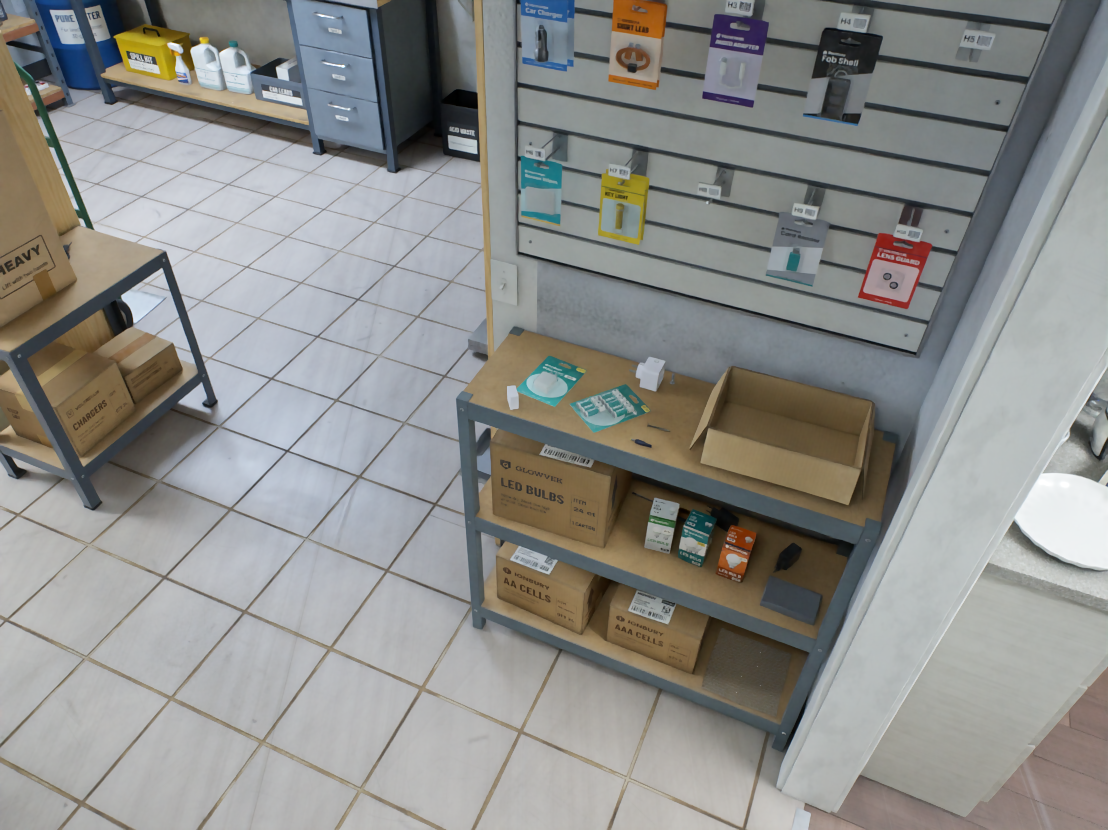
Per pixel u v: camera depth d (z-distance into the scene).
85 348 3.000
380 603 2.509
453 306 3.659
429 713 2.252
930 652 1.588
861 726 1.809
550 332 2.022
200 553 2.633
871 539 1.605
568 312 1.960
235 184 4.441
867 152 1.451
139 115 5.051
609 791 2.109
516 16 1.548
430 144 4.861
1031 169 1.320
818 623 1.893
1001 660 1.698
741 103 1.388
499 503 2.071
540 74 1.599
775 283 1.671
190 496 2.808
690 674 2.223
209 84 4.884
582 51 1.538
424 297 3.706
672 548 2.043
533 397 1.856
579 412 1.822
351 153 4.751
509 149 1.751
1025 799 2.122
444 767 2.145
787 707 2.074
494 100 1.694
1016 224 1.297
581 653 2.297
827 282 1.624
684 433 1.781
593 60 1.541
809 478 1.616
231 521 2.731
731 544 1.907
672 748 2.195
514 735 2.212
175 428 3.050
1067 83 1.251
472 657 2.380
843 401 1.740
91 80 5.261
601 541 2.021
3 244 2.326
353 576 2.579
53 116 5.006
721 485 1.679
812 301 1.662
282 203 4.302
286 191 4.398
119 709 2.245
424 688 2.307
